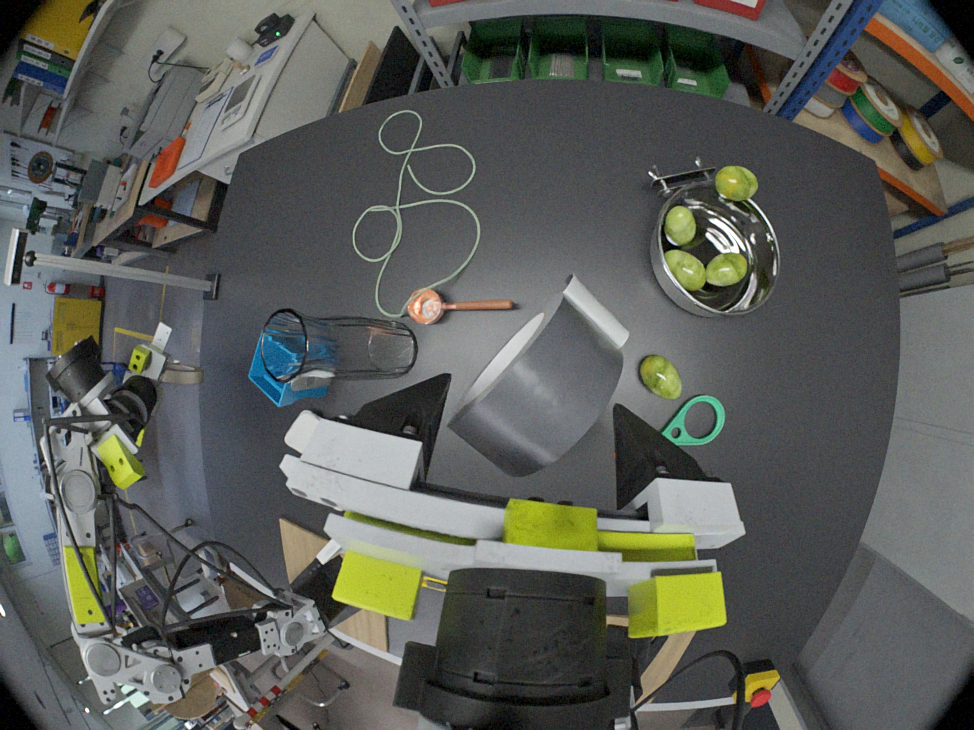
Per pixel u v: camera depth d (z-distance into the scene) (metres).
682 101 0.333
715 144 0.327
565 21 0.566
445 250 0.429
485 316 0.418
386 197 0.452
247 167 0.551
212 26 0.500
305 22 0.601
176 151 0.720
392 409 0.136
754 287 0.312
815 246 0.294
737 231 0.324
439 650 0.075
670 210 0.313
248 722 0.662
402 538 0.091
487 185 0.412
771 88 0.455
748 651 0.313
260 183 0.534
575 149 0.380
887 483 0.457
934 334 0.326
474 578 0.085
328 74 0.820
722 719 0.833
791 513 0.311
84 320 2.295
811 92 0.322
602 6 0.356
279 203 0.515
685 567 0.089
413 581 0.101
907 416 0.423
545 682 0.058
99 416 0.172
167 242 1.535
